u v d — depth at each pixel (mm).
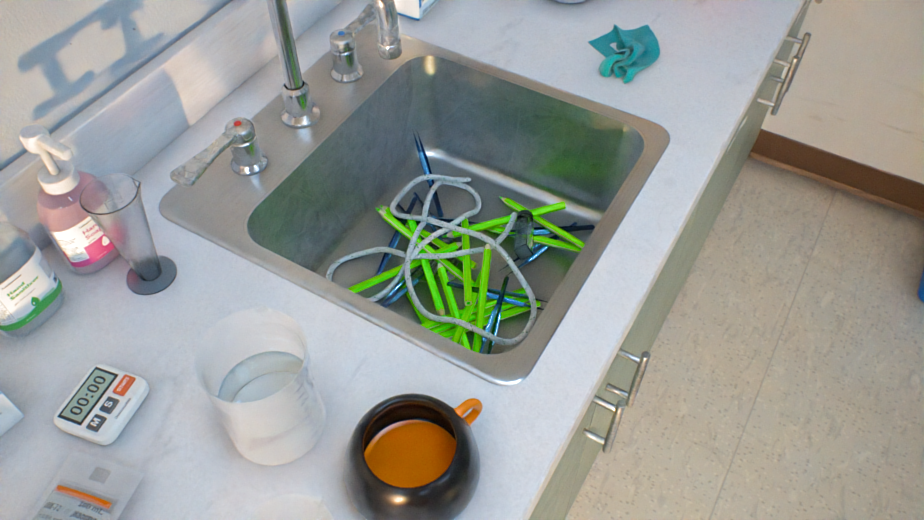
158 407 716
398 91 1054
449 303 951
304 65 1040
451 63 1044
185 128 954
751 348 1818
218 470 677
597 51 1055
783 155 2174
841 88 1954
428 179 1092
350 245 1053
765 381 1762
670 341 1831
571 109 989
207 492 664
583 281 803
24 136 694
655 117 968
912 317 1871
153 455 686
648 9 1118
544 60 1043
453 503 618
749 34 1078
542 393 723
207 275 814
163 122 917
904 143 1968
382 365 743
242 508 655
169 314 782
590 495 1595
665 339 1835
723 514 1569
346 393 724
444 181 1103
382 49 790
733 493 1596
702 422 1698
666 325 1860
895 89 1884
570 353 750
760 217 2079
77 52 806
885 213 2086
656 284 1170
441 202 1104
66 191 741
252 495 662
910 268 1967
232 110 982
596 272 813
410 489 599
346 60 989
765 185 2155
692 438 1674
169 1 886
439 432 685
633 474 1623
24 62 758
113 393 706
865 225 2059
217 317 780
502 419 706
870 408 1718
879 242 2022
